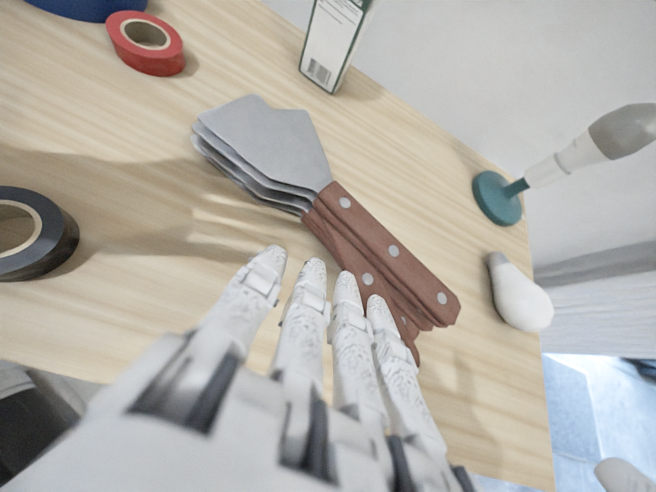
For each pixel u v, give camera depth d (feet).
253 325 0.188
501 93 1.321
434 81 1.361
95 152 0.648
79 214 0.590
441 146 1.341
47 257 0.502
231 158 0.697
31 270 0.496
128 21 0.749
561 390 4.710
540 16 1.039
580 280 2.585
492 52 1.185
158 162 0.705
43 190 0.577
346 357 0.232
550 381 4.670
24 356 0.478
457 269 1.062
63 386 1.491
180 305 0.610
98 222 0.599
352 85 1.202
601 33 1.033
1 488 0.982
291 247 0.783
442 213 1.149
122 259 0.594
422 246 1.022
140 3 0.830
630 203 1.665
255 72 0.973
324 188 0.709
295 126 0.865
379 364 0.279
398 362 0.270
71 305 0.530
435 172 1.237
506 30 1.105
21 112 0.612
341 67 0.995
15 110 0.608
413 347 0.707
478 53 1.203
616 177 1.539
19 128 0.599
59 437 1.198
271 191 0.756
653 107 0.825
